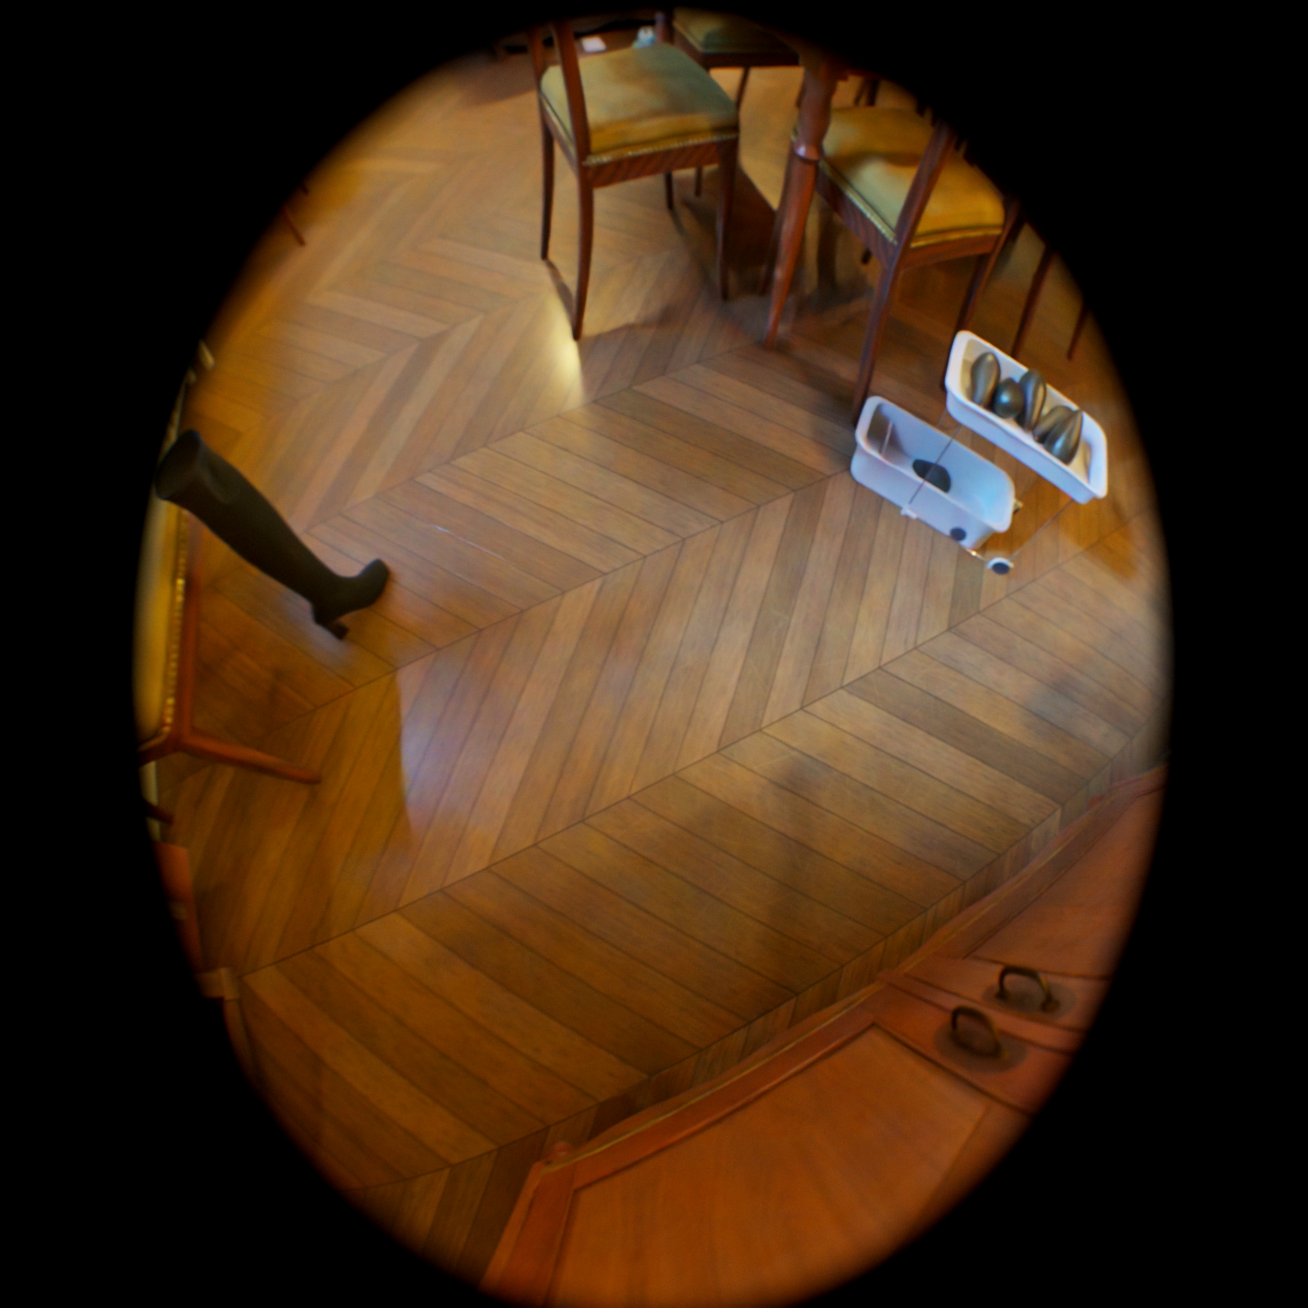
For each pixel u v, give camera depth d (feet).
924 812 3.167
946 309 4.529
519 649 3.480
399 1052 2.746
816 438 4.010
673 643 3.496
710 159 3.333
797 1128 1.755
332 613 3.265
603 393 4.131
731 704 3.372
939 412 4.125
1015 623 3.556
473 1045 2.774
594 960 2.923
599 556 3.690
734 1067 2.522
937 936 2.693
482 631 3.518
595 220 4.827
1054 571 3.691
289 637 3.504
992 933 2.324
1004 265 4.834
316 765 3.236
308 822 3.126
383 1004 2.822
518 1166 2.584
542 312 4.421
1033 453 2.777
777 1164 1.605
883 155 2.871
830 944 2.945
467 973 2.890
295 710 3.345
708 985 2.885
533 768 3.246
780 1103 1.986
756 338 4.328
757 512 3.802
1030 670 3.448
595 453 3.953
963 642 3.508
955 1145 1.209
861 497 3.851
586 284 3.895
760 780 3.229
